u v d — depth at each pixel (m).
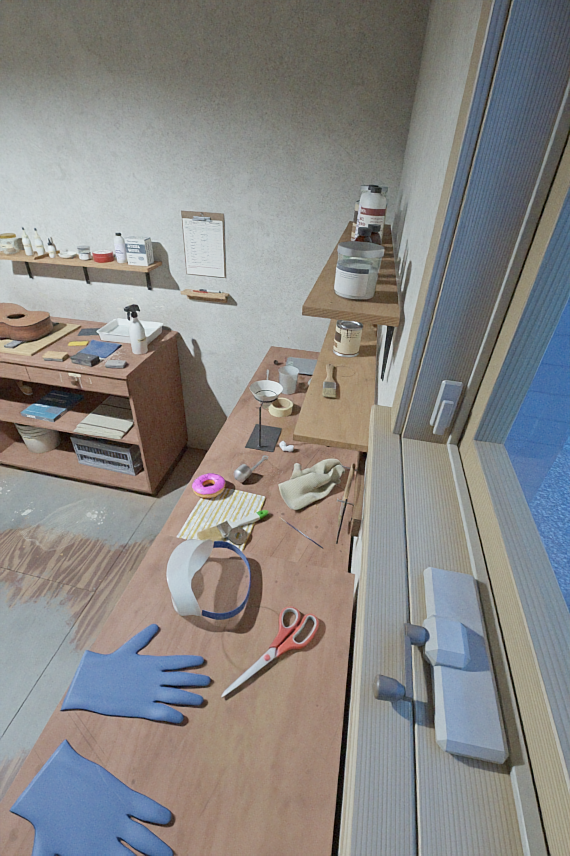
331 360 1.297
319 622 0.748
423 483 0.488
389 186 1.763
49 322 2.214
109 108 1.805
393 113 1.611
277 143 1.757
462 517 0.441
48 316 2.201
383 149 1.690
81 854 0.472
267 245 2.017
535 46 0.318
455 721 0.268
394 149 1.681
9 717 1.486
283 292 2.138
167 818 0.505
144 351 2.109
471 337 0.467
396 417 0.555
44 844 0.476
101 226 2.133
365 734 0.271
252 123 1.732
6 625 1.780
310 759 0.572
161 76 1.696
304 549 1.129
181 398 2.639
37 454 2.638
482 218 0.398
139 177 1.953
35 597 1.902
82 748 0.567
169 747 0.576
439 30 0.900
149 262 2.085
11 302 2.530
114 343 2.166
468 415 0.525
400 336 0.792
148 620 0.735
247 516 1.195
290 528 1.189
